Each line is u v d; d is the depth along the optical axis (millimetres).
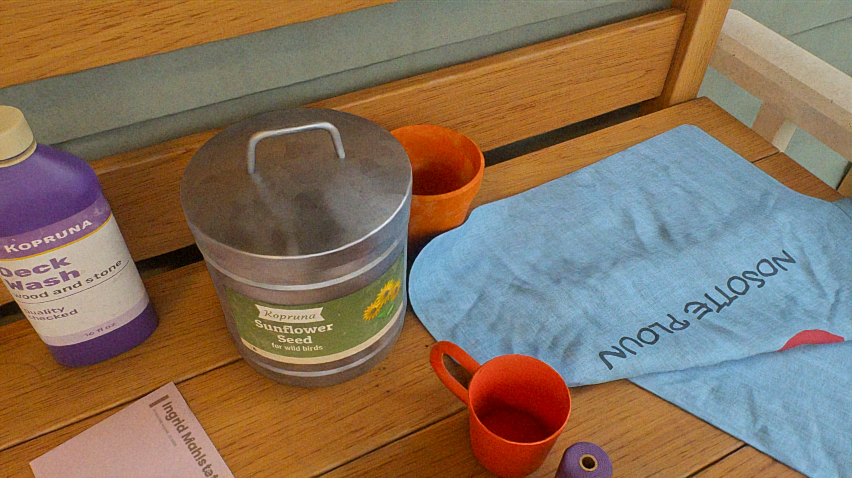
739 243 608
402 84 615
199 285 582
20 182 403
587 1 694
